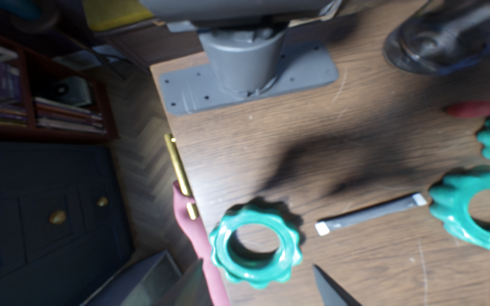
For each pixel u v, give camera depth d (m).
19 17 0.694
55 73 0.945
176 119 0.138
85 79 1.058
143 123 1.111
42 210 0.631
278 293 0.111
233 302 0.112
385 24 0.139
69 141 0.906
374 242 0.112
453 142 0.119
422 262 0.107
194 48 1.006
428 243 0.109
